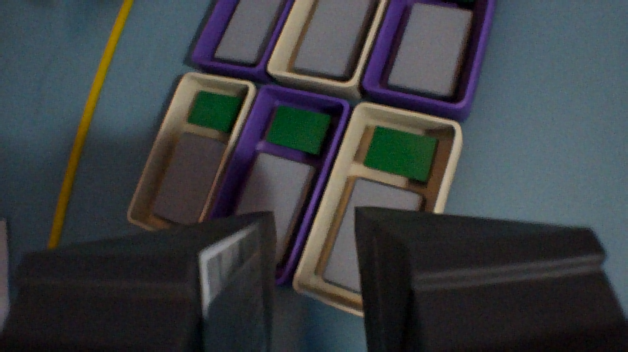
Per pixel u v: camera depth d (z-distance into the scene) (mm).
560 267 50
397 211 110
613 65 194
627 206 176
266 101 244
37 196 312
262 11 265
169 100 285
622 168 181
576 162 190
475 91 213
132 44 316
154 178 259
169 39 302
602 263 50
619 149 183
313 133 229
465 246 53
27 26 394
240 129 240
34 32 384
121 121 297
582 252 50
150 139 282
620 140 184
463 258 51
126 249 59
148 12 320
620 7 199
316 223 207
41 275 52
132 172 280
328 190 210
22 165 330
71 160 306
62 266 53
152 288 51
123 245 63
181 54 293
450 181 201
